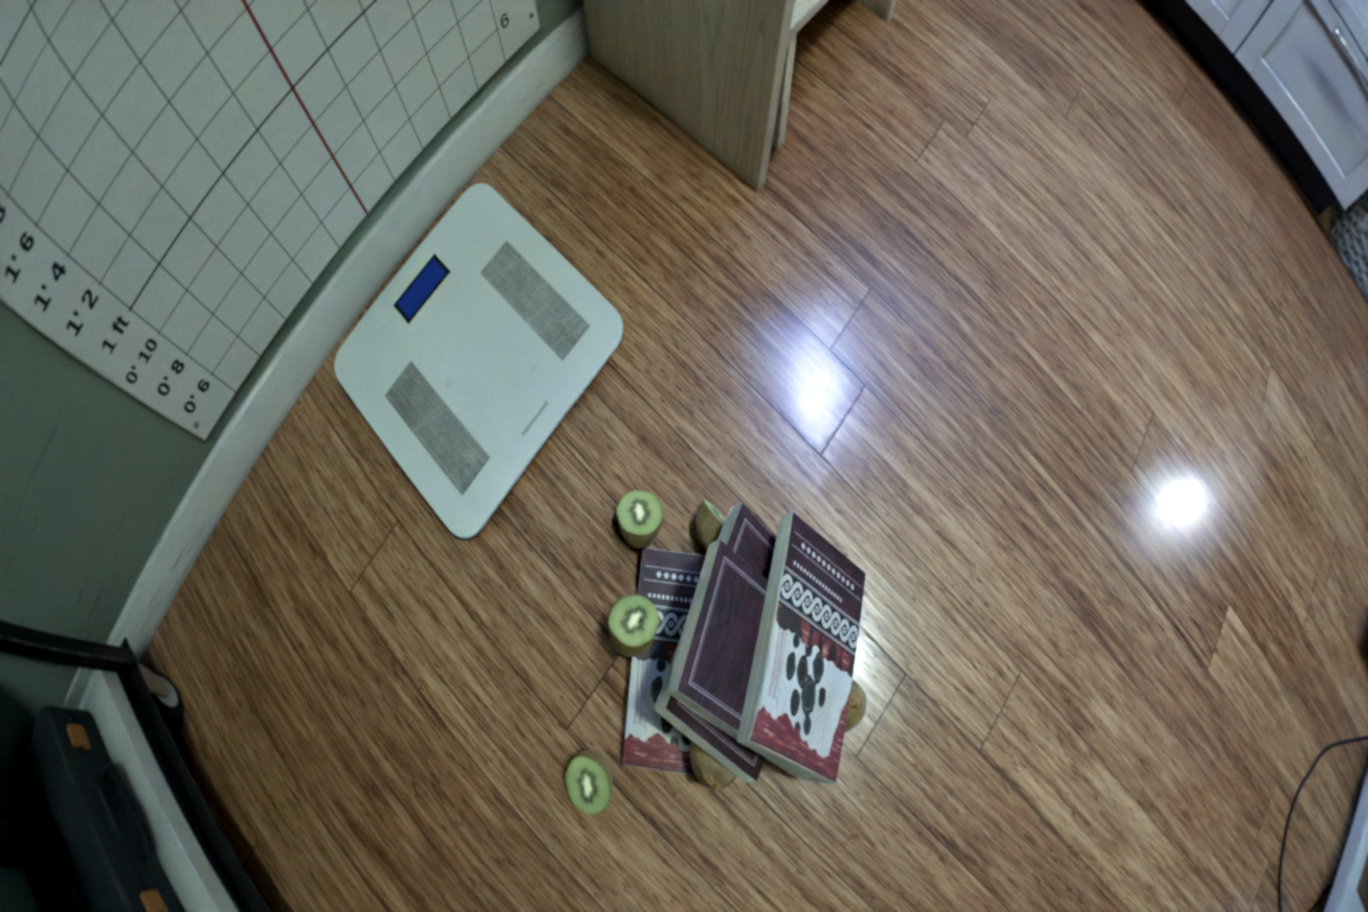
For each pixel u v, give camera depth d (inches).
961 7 37.11
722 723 22.78
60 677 21.44
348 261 28.96
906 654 28.00
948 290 32.07
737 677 23.38
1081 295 32.32
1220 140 36.15
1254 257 33.83
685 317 31.41
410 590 28.29
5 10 6.40
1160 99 36.51
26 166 11.03
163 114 15.74
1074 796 26.43
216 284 21.98
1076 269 32.69
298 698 26.97
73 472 18.77
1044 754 26.92
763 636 24.08
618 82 34.71
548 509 29.24
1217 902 24.68
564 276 30.79
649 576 27.84
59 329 15.33
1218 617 28.29
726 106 29.75
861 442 30.15
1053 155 34.50
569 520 29.15
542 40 31.97
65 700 20.35
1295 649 27.76
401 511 29.09
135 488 22.77
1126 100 36.14
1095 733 27.09
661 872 25.83
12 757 18.38
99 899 16.39
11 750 18.24
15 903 14.69
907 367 31.04
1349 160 28.50
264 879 24.86
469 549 28.77
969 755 26.98
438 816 26.08
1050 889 25.44
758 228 32.59
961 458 30.06
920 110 34.76
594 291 30.62
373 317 30.28
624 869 25.83
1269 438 30.76
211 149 18.47
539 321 30.24
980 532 29.27
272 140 20.89
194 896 20.03
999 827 26.20
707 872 25.86
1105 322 32.00
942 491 29.68
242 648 27.37
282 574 28.26
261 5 16.99
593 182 33.11
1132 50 37.50
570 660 27.79
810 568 25.72
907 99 34.91
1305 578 28.74
